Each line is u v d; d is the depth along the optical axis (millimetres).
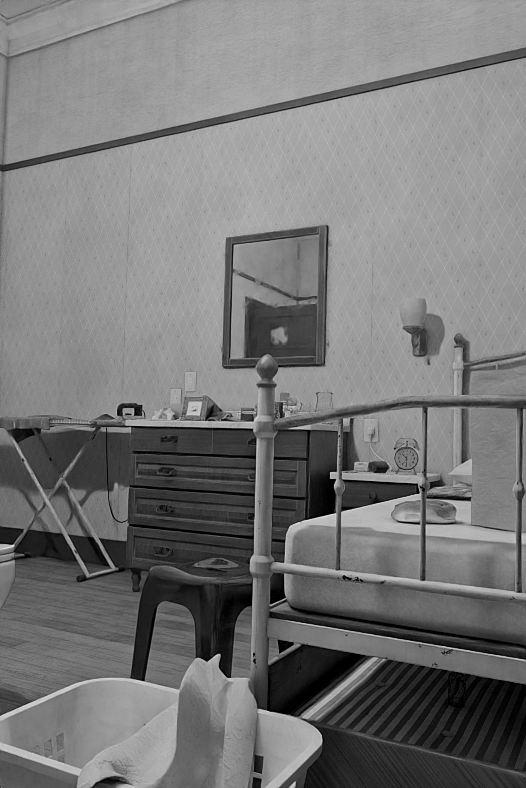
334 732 1445
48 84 4689
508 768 1292
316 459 3158
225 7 4044
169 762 1218
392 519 1653
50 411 4504
